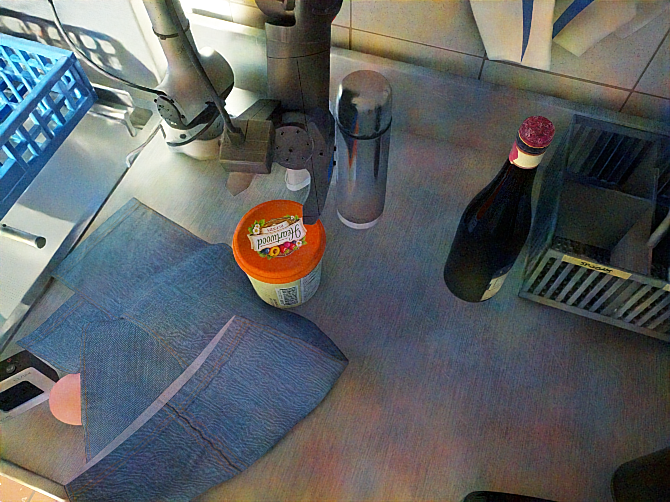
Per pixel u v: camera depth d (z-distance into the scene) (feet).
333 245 2.537
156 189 2.721
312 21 1.655
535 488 1.998
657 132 2.347
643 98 2.382
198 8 2.850
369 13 2.508
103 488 1.974
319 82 1.780
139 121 3.418
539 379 2.201
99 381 2.023
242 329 2.099
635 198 2.122
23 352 2.032
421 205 2.641
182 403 2.114
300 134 1.810
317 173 1.877
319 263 2.199
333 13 1.705
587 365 2.226
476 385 2.194
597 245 2.441
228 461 1.975
